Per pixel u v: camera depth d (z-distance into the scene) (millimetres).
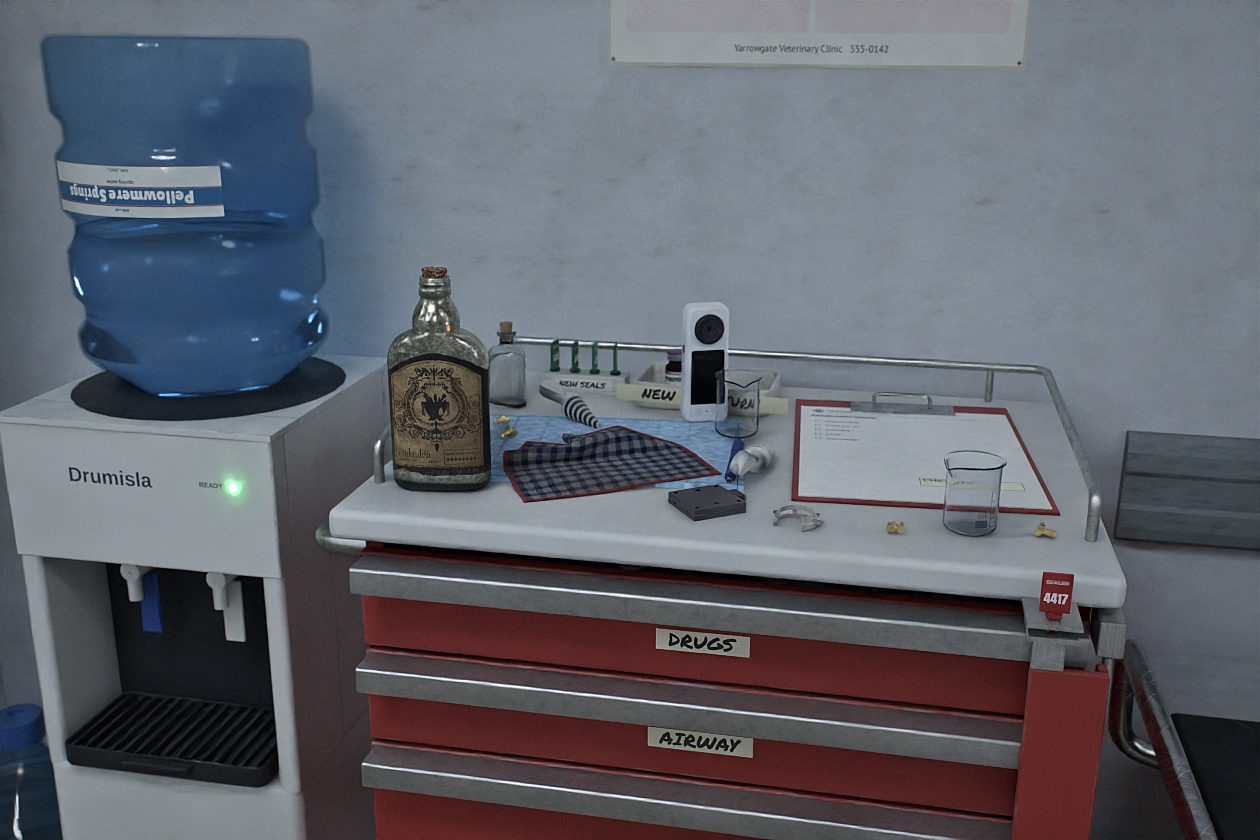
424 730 1143
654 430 1285
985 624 982
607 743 1108
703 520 1060
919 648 988
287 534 1327
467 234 1537
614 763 1113
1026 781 988
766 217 1458
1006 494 1114
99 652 1498
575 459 1183
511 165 1501
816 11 1380
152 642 1517
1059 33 1339
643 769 1109
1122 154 1361
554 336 1552
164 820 1447
